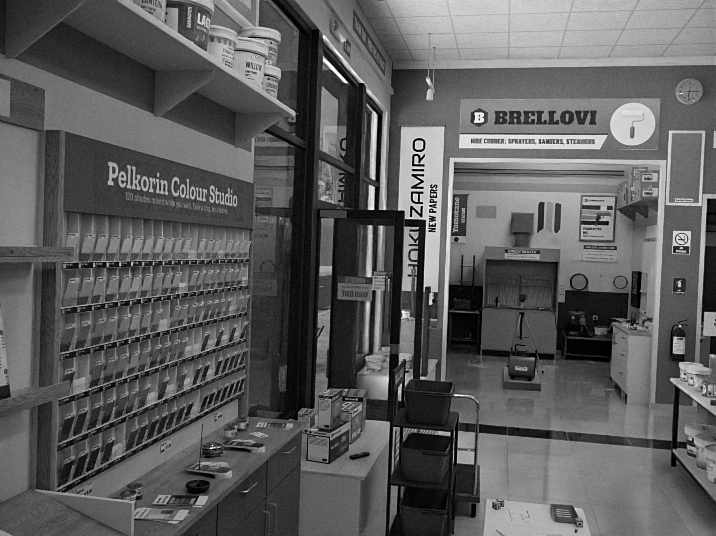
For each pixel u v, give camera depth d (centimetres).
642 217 1190.4
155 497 286.0
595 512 508.4
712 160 846.9
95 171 257.0
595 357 1287.6
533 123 887.7
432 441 456.9
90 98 265.0
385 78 858.7
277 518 376.7
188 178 332.2
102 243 264.2
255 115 403.1
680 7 684.2
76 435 256.1
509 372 968.6
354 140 751.5
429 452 420.0
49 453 238.5
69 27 250.6
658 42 797.4
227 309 389.7
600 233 1286.1
